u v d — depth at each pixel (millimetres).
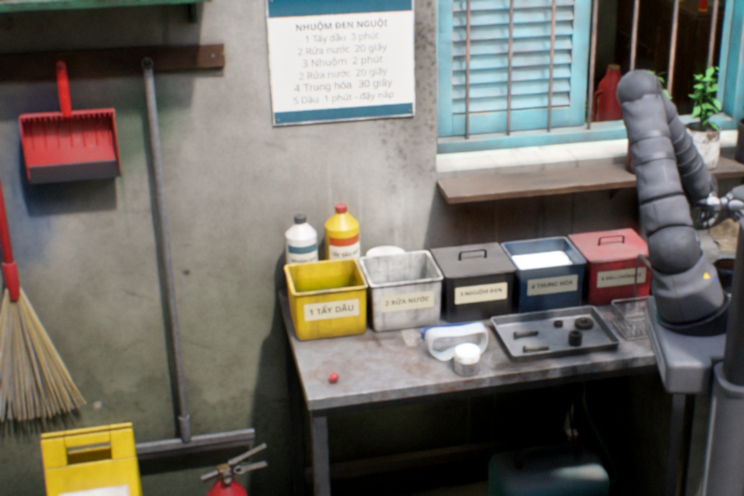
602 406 3675
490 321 3107
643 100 2545
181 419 3296
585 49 3414
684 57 6490
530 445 3663
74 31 2857
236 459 3145
